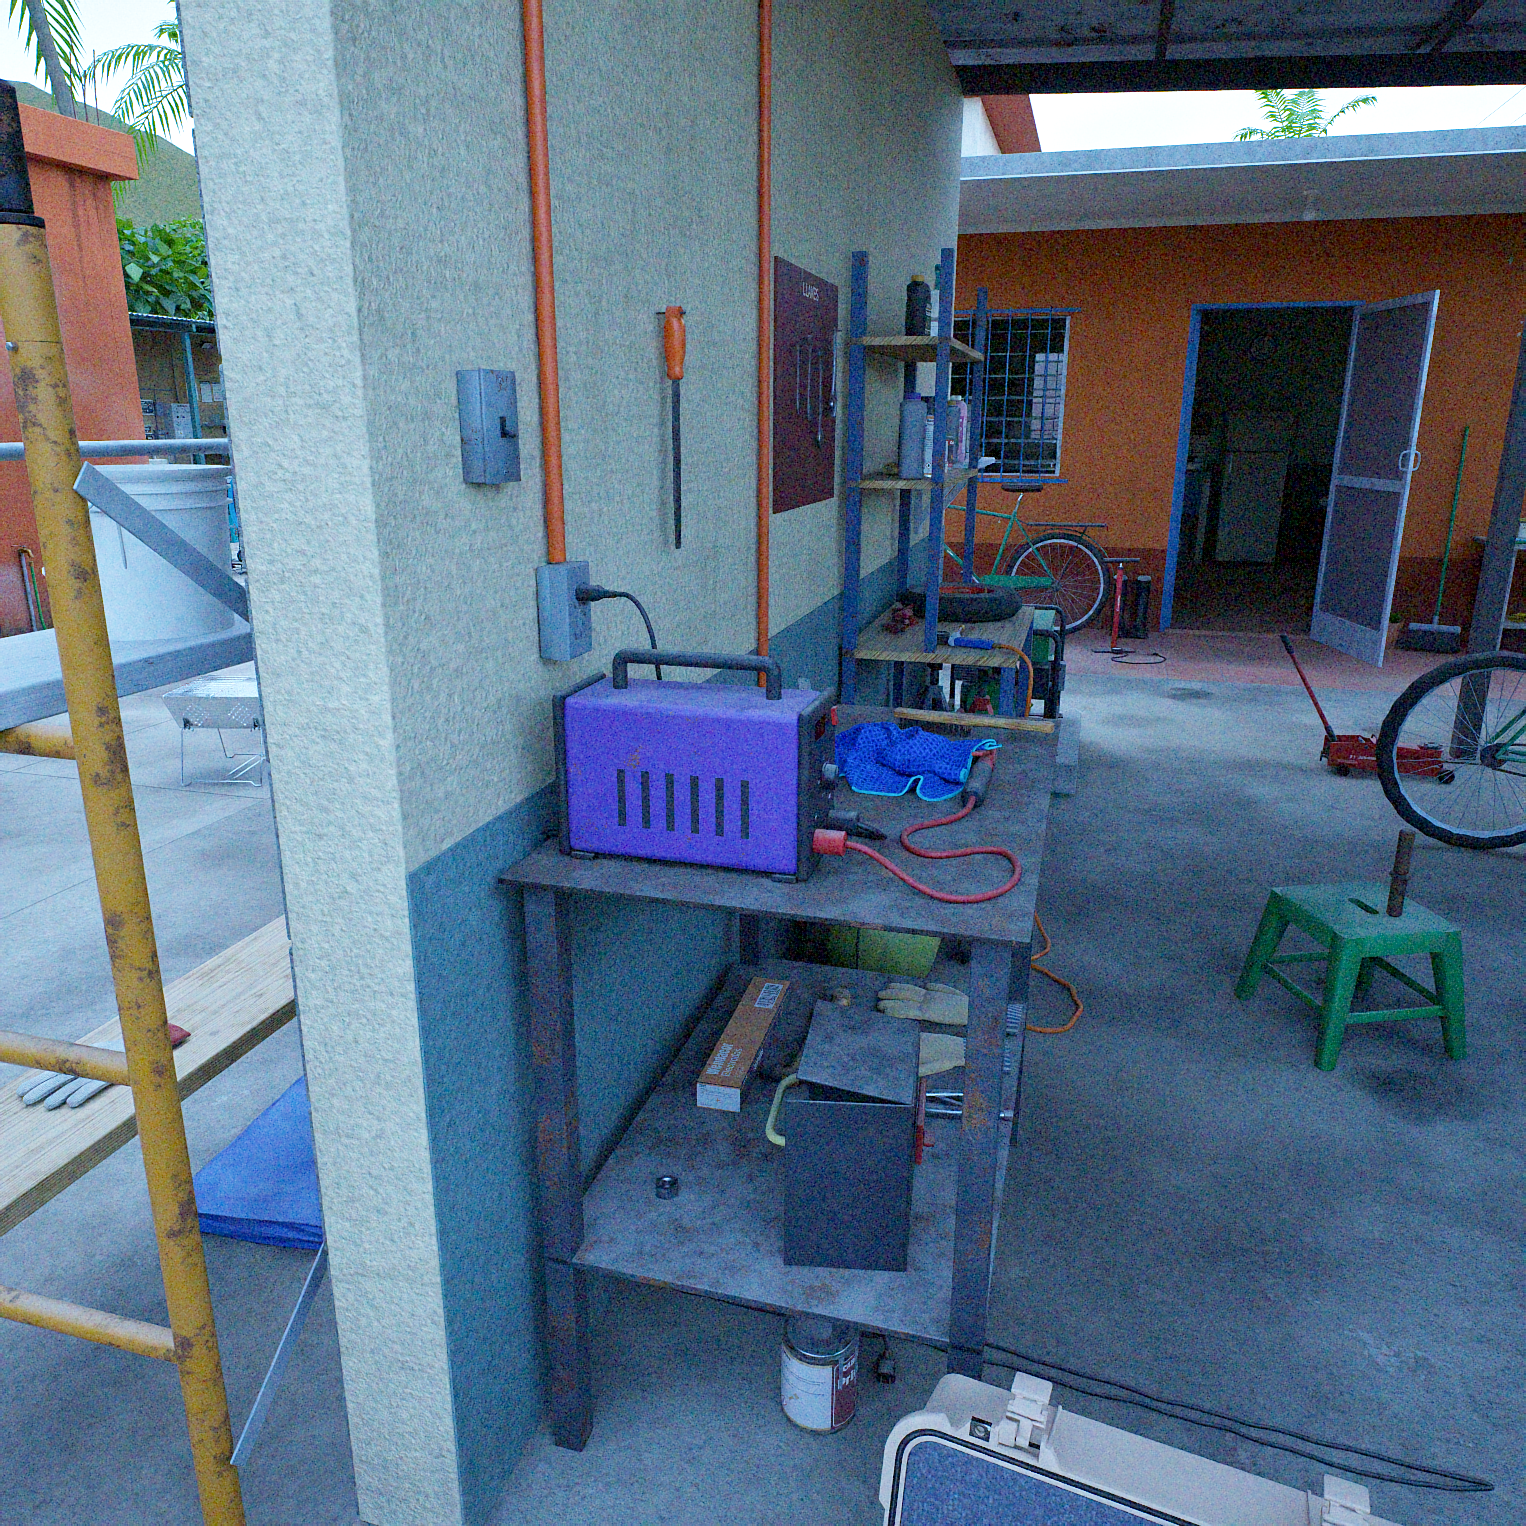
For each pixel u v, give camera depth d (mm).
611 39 1480
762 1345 1736
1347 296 6846
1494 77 4134
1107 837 3864
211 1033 1832
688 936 2066
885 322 3431
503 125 1240
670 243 1731
